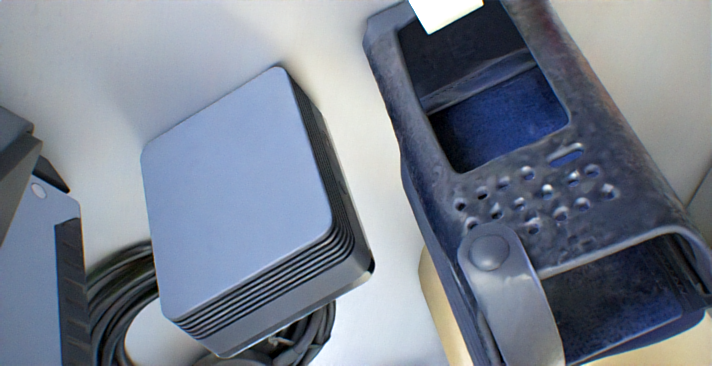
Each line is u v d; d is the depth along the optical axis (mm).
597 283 317
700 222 478
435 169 308
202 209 344
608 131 293
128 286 417
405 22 355
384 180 425
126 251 417
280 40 362
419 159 315
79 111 362
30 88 350
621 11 392
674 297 305
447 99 388
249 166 344
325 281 327
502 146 366
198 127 370
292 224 319
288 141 342
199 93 370
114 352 455
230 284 318
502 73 385
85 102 360
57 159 375
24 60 342
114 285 423
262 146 347
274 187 333
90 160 379
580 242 272
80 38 341
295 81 377
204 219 340
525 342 272
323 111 390
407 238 455
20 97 352
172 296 327
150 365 474
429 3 297
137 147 380
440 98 390
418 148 317
